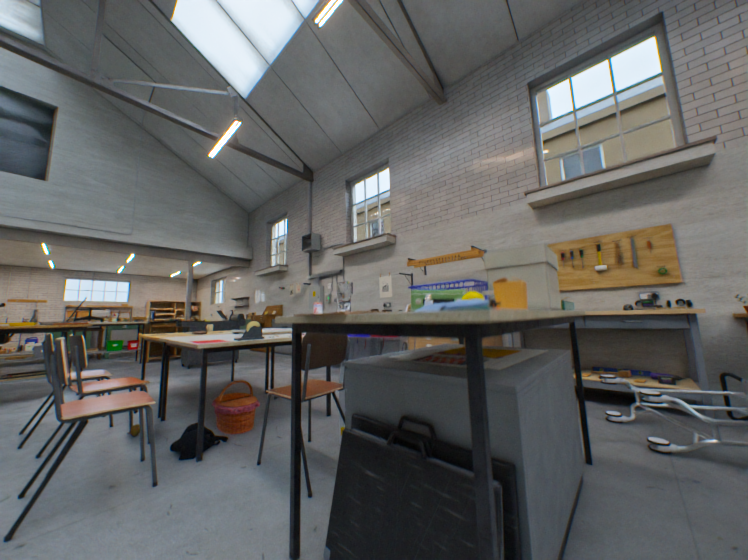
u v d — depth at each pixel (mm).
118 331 9008
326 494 1404
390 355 1502
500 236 3957
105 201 7364
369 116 5653
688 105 2794
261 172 8118
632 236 2979
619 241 3048
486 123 4233
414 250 4966
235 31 5109
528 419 860
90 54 6535
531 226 3692
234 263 9432
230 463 1729
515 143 3917
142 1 5172
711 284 2600
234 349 1988
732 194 2558
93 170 7259
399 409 1089
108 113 7607
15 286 9783
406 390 1074
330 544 1020
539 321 1061
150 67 6315
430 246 4743
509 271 1168
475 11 3885
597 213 3224
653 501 1298
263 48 5204
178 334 3221
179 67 6082
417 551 815
